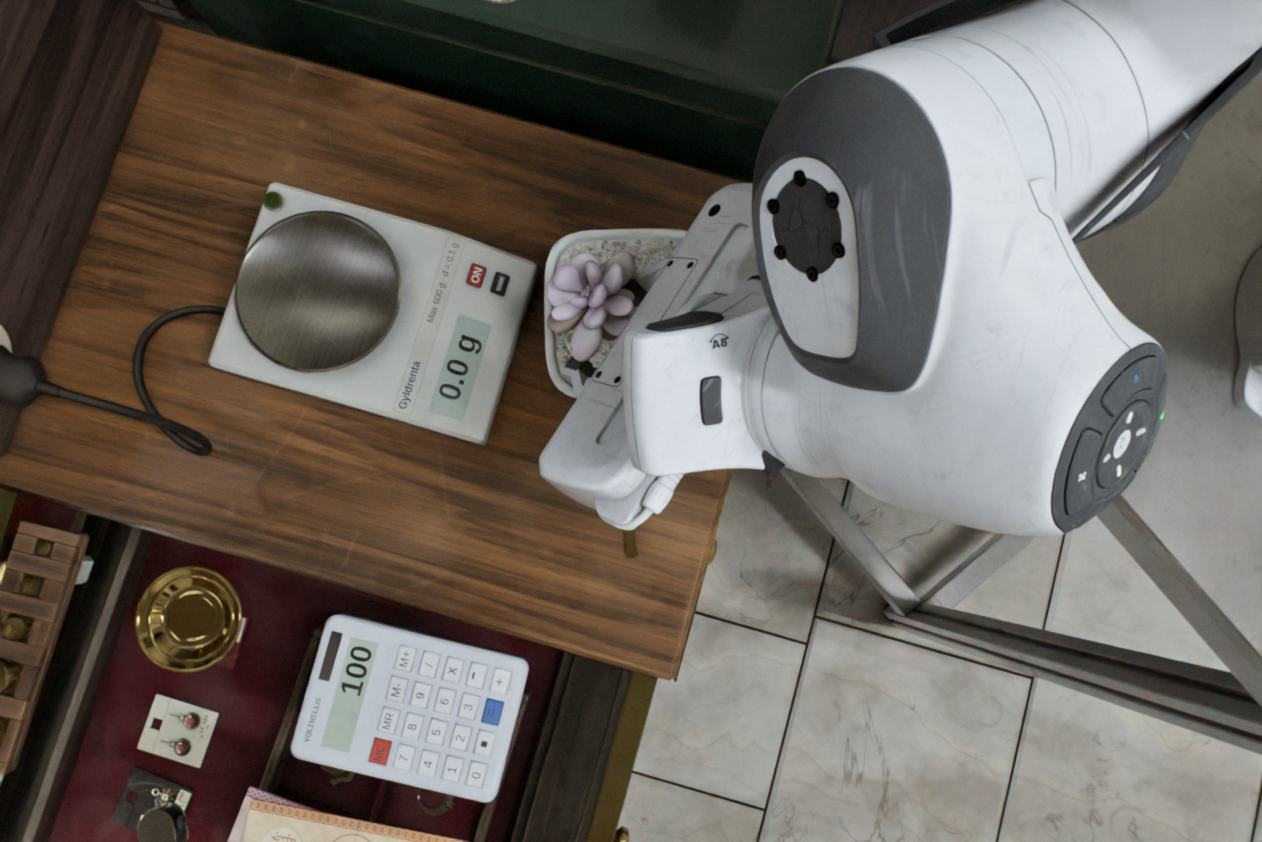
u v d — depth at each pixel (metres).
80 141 0.639
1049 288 0.282
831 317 0.307
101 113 0.652
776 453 0.390
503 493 0.655
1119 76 0.313
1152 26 0.310
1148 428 0.307
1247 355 0.583
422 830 0.794
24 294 0.627
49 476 0.653
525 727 0.814
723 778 1.514
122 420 0.659
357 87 0.693
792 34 0.638
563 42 0.641
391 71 0.765
